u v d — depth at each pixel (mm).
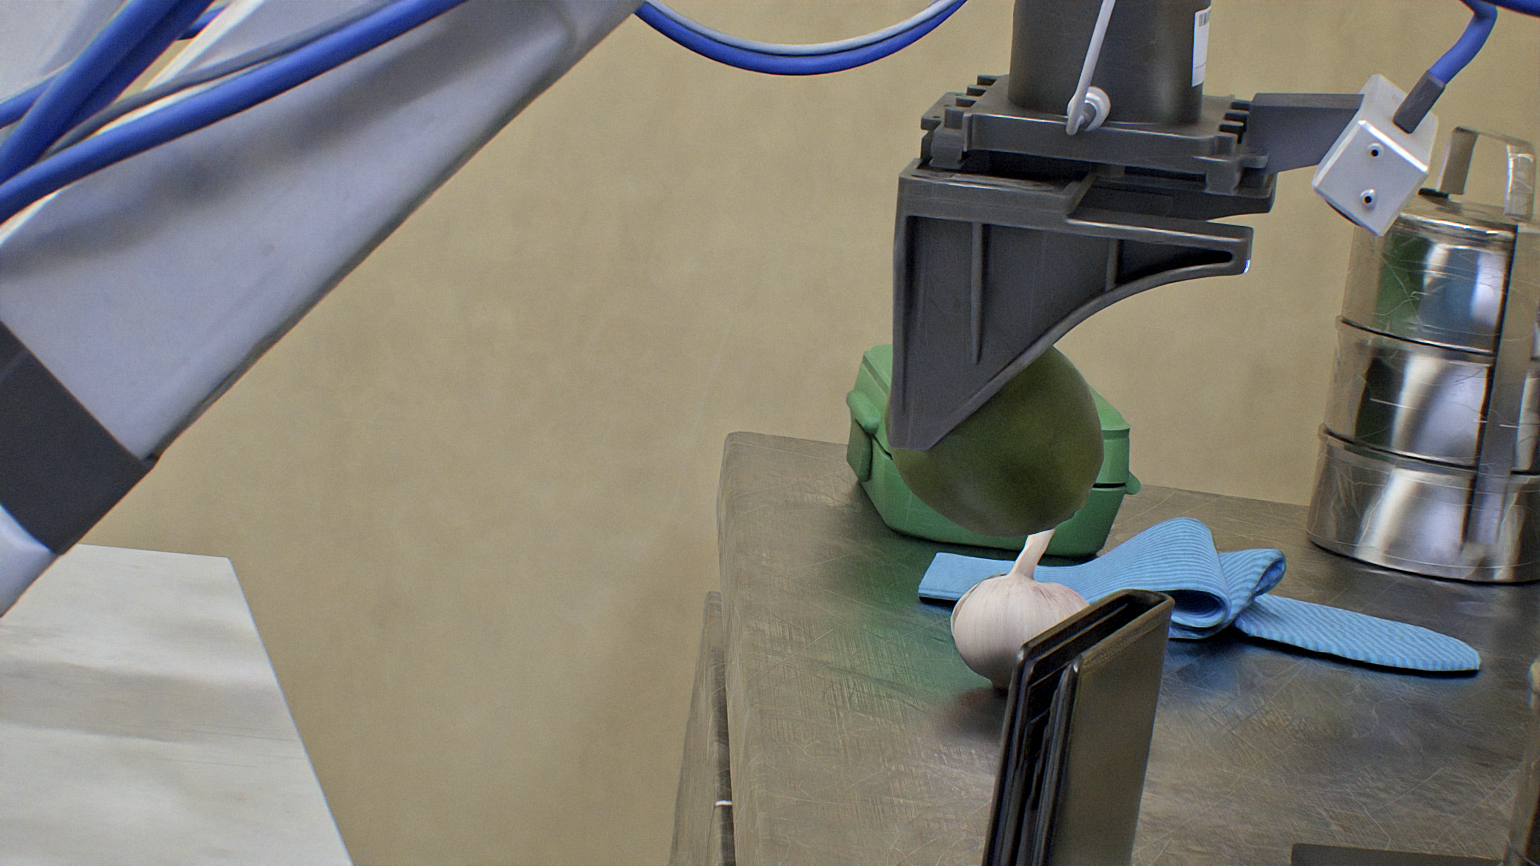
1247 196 1075
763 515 1590
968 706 1290
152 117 703
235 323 727
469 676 1938
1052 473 1088
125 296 725
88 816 1049
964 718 1272
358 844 1951
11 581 727
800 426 1921
